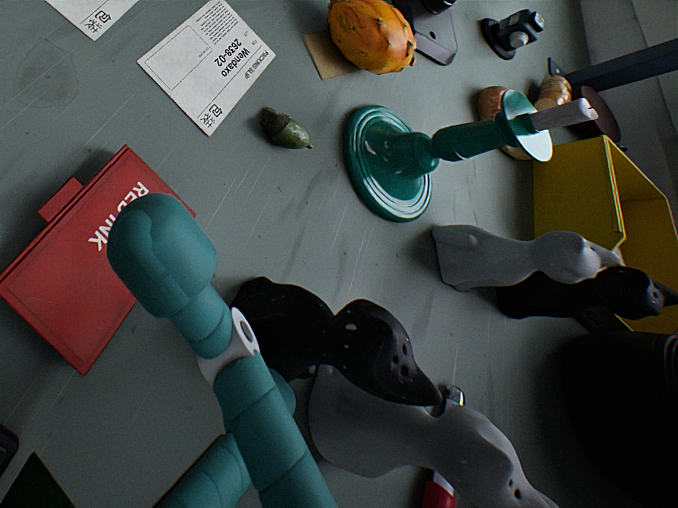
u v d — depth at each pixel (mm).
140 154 251
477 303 335
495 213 401
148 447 191
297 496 82
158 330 214
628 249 432
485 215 392
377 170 328
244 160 286
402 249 321
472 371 302
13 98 229
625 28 761
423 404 152
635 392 295
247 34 340
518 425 301
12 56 239
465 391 292
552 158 463
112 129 249
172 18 310
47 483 149
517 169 456
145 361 205
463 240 315
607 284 288
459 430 171
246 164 285
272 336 199
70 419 182
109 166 224
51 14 263
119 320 194
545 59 639
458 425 173
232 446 123
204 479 109
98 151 239
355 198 321
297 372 195
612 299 284
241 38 335
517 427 300
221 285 240
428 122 413
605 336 340
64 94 244
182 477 110
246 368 96
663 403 281
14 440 165
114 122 252
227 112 296
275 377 161
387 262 308
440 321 308
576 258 258
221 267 245
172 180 254
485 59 537
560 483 297
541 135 266
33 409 178
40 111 233
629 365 307
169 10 312
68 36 262
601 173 408
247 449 88
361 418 207
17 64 239
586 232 380
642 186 445
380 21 346
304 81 350
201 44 311
